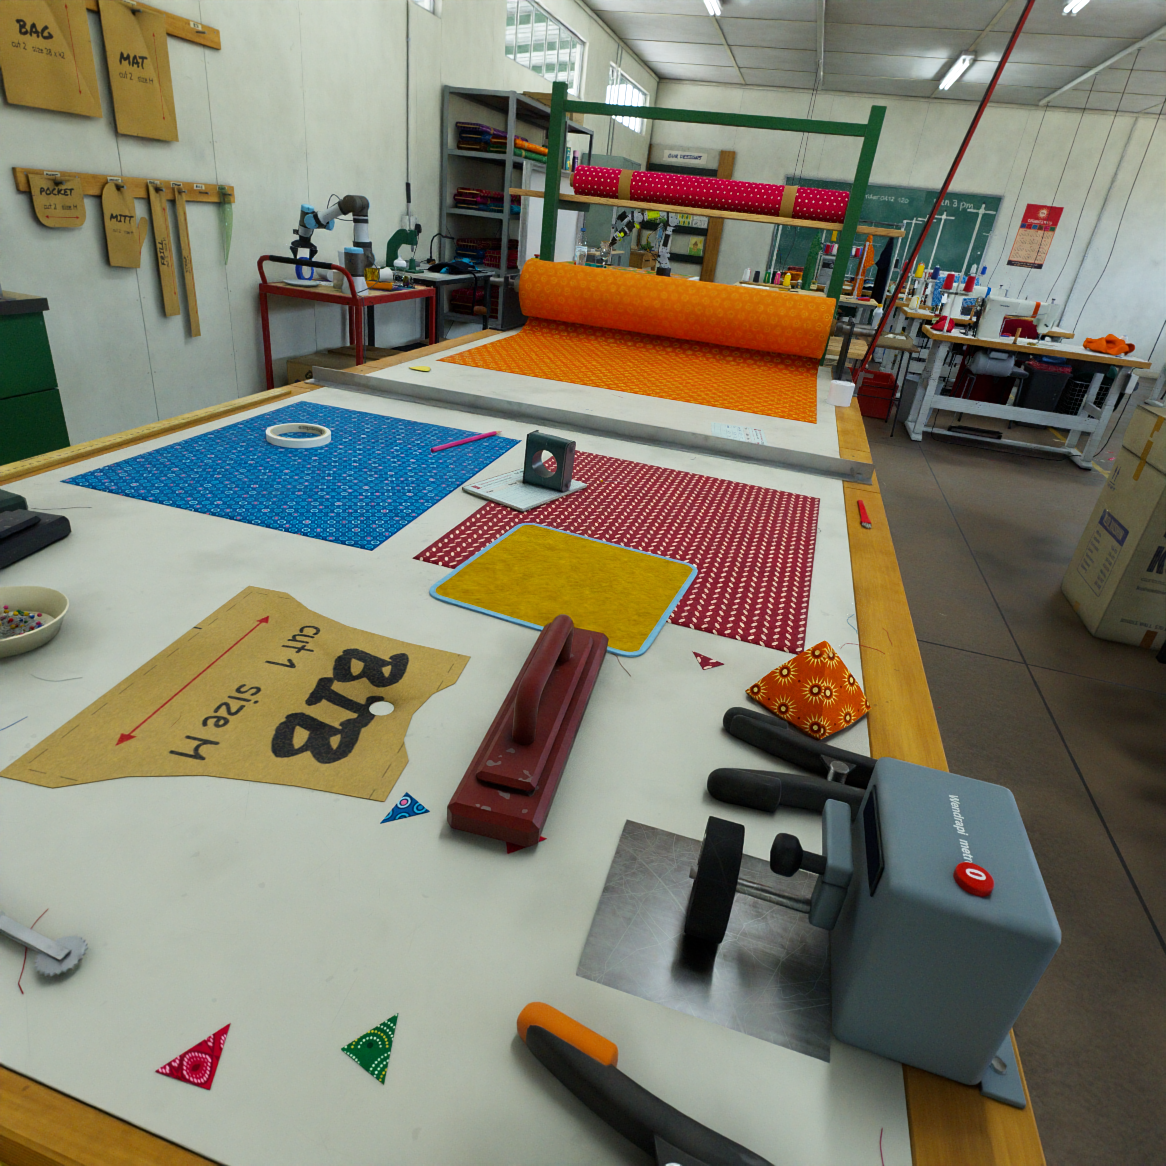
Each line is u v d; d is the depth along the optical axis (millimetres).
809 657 607
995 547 3600
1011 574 3313
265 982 369
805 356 2103
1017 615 2938
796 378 2060
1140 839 1849
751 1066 356
